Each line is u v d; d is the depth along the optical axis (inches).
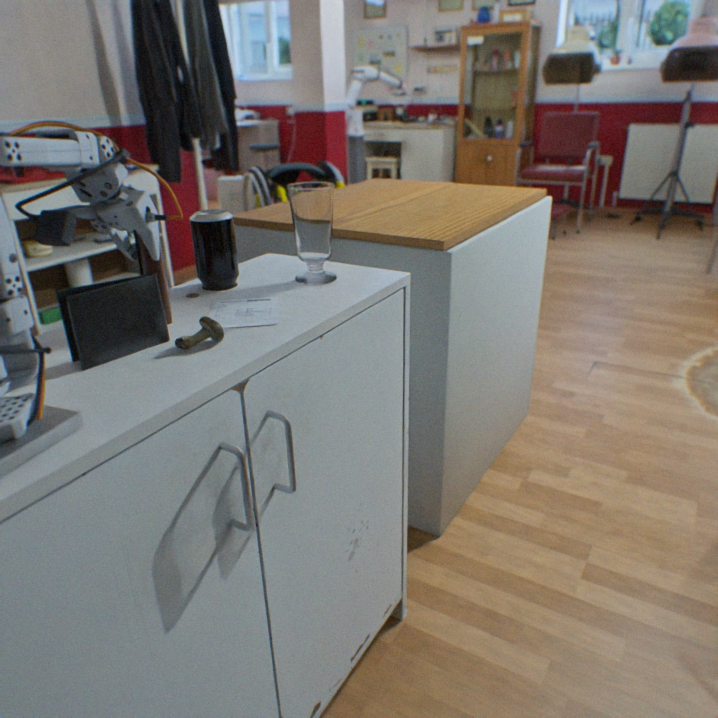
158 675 26.50
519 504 66.78
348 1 235.53
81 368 27.26
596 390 91.07
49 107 115.40
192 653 28.25
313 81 183.00
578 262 156.06
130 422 22.69
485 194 70.08
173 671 27.32
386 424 41.76
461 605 53.99
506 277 63.54
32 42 110.39
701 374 95.24
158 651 26.18
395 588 49.65
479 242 54.50
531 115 214.19
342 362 34.87
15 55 108.34
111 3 121.97
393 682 47.16
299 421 32.19
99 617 22.93
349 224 56.26
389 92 240.56
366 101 239.06
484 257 56.44
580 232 187.21
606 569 57.60
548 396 89.66
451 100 228.64
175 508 25.32
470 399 61.49
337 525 38.42
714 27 161.76
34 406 21.61
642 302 126.80
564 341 108.59
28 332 22.38
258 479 30.03
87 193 27.14
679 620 51.98
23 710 20.82
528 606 53.72
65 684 22.16
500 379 69.48
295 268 41.69
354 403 37.12
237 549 29.68
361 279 38.96
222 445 26.81
